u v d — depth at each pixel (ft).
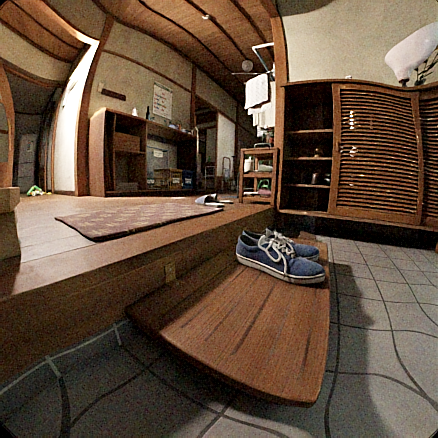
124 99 6.613
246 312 1.046
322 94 3.672
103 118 4.955
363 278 1.968
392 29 2.679
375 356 0.808
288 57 4.420
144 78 7.223
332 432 0.452
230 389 0.794
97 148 5.334
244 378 0.614
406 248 2.915
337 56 3.661
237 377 0.622
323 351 0.717
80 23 3.733
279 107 4.842
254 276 1.500
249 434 0.475
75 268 0.834
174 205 3.447
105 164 5.337
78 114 5.201
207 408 0.662
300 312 1.031
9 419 0.471
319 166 4.549
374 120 2.834
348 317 1.322
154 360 0.957
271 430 0.485
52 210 2.680
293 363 0.673
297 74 4.422
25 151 10.451
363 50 3.107
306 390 0.516
